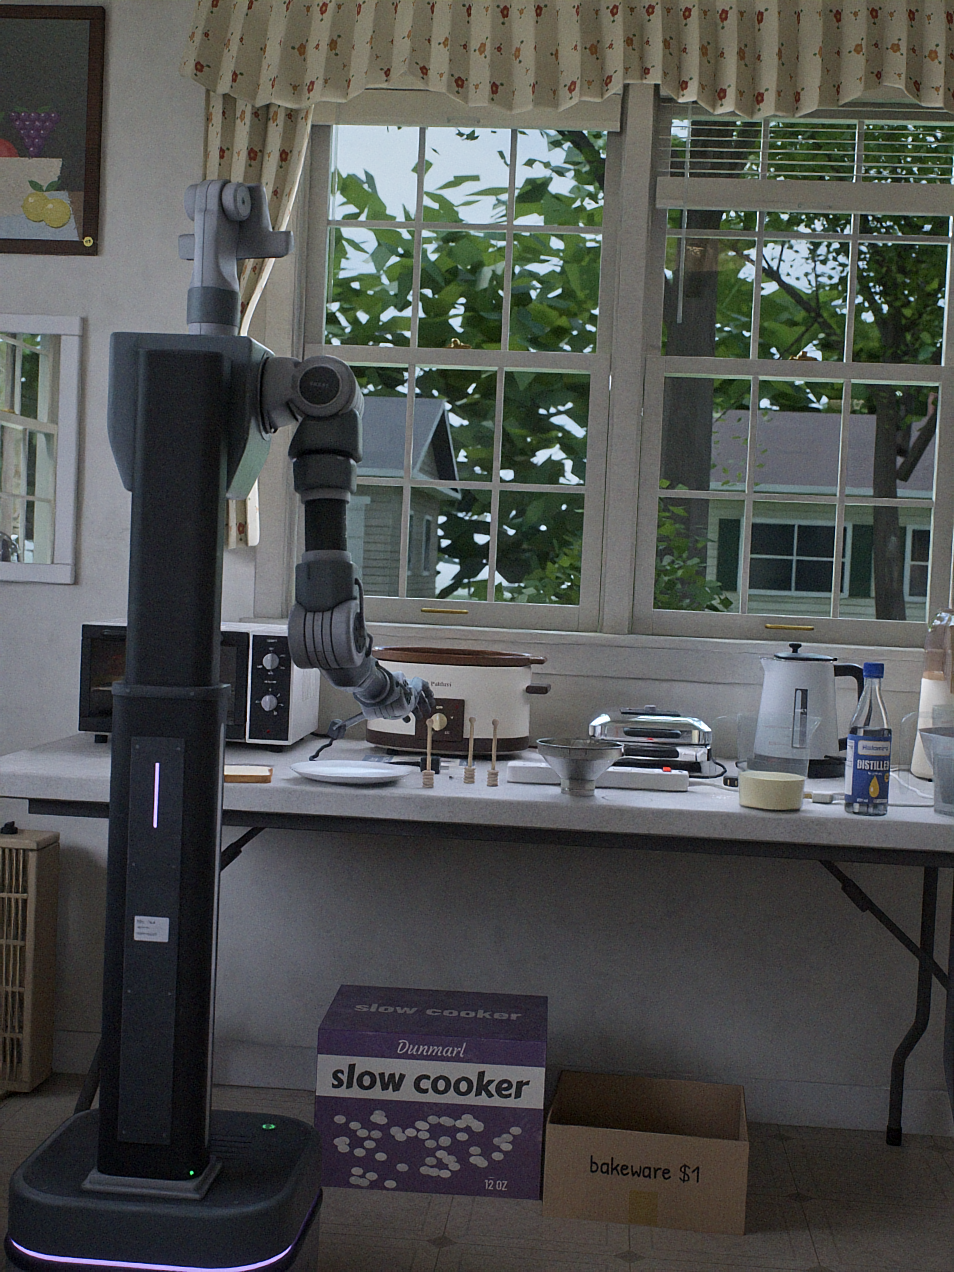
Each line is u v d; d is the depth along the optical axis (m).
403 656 2.944
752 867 3.216
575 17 3.021
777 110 2.992
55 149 3.254
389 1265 2.493
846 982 3.210
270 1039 3.312
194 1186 2.121
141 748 2.102
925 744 2.739
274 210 3.145
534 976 3.261
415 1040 2.777
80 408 3.290
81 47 3.241
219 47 3.102
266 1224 2.105
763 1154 3.050
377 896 3.281
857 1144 3.128
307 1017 3.303
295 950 3.300
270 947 3.304
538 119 3.182
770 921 3.217
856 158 3.227
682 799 2.553
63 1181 2.154
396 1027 2.811
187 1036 2.118
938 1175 2.982
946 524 3.204
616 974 3.247
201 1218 2.075
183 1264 2.079
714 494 3.246
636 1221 2.688
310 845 3.288
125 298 3.273
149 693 2.099
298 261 3.244
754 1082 3.221
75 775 2.524
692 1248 2.607
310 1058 3.294
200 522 2.101
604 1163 2.692
